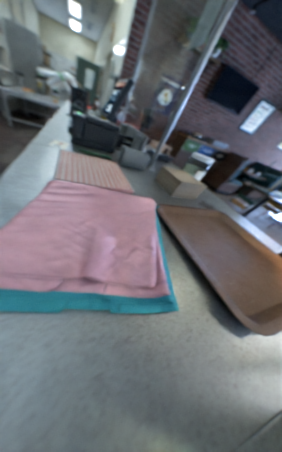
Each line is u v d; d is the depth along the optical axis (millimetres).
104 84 4288
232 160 3724
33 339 149
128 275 211
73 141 691
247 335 222
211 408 149
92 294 186
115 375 147
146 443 122
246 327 232
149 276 210
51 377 133
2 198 287
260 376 185
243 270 339
